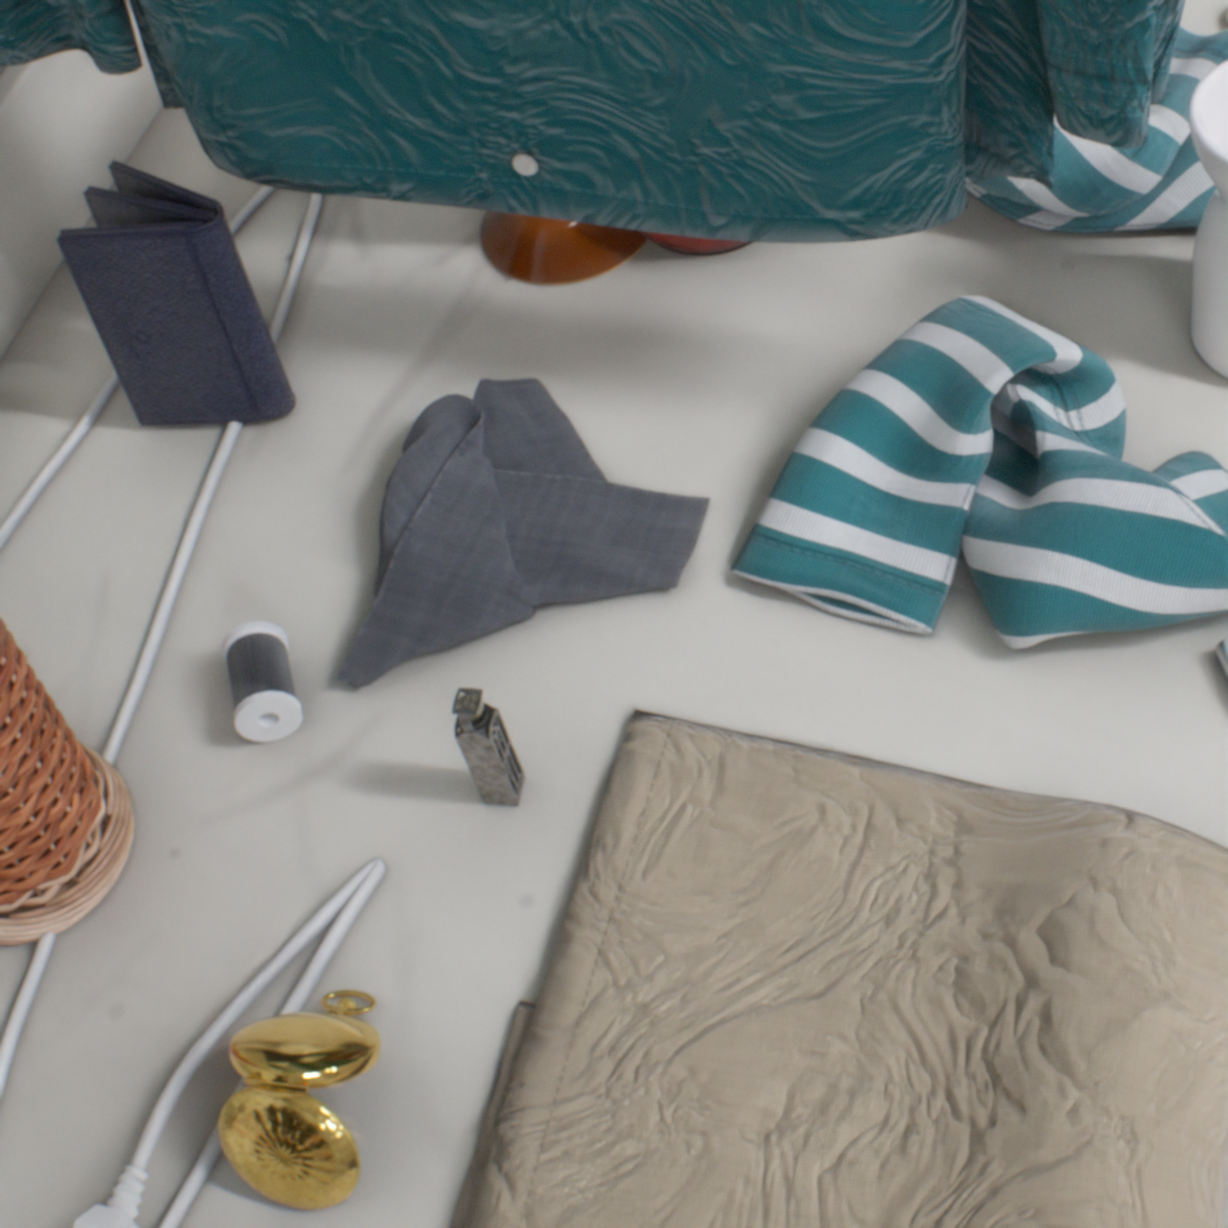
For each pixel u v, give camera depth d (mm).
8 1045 637
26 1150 616
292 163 766
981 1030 624
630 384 837
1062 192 853
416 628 740
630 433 819
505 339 857
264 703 710
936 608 748
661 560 769
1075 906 640
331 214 916
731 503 793
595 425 823
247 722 713
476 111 742
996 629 738
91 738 728
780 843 688
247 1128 592
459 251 895
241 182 934
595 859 683
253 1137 593
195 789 712
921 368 780
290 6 715
